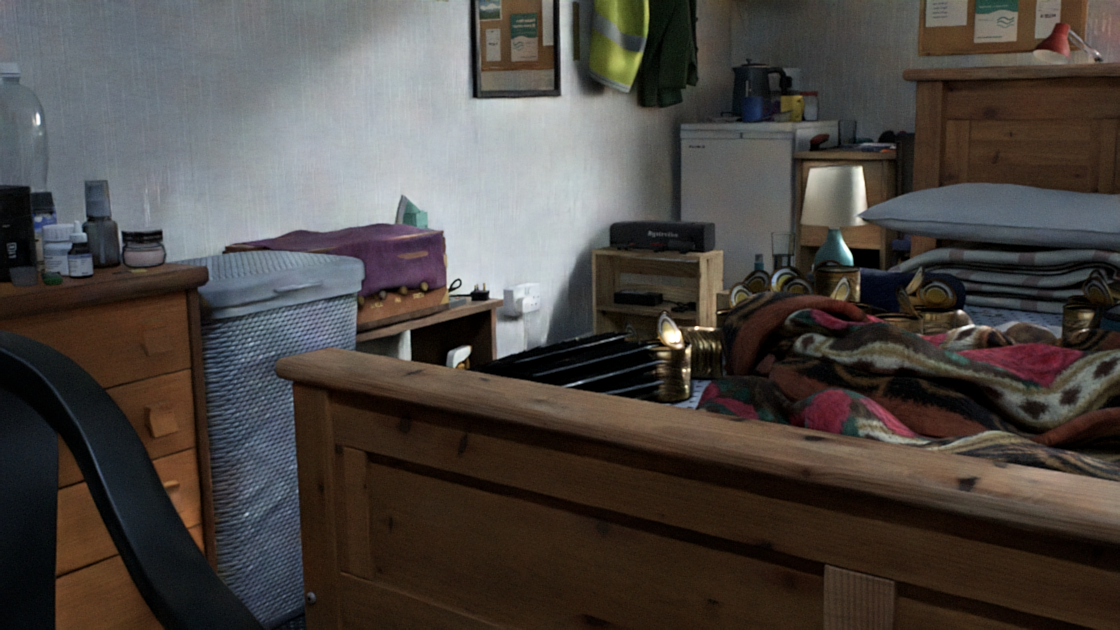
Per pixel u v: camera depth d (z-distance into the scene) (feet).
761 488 3.830
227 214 9.234
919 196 8.840
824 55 15.509
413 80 10.895
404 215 10.560
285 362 5.208
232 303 6.512
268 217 9.583
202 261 7.259
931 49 14.720
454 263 11.614
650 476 4.101
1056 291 8.201
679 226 13.161
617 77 13.174
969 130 10.074
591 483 4.270
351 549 5.173
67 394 3.098
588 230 13.591
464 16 11.427
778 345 5.708
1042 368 5.078
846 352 5.371
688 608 4.120
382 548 5.086
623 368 5.355
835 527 3.685
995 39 14.287
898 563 3.571
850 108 15.428
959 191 8.764
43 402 3.092
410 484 4.916
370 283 8.997
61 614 5.700
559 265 13.154
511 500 4.571
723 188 14.726
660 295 13.594
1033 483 3.392
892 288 7.787
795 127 14.209
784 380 5.459
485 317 10.482
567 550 4.429
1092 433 4.730
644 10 13.049
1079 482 3.394
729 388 5.425
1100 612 3.223
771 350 5.732
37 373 3.082
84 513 5.758
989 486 3.373
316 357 5.243
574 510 4.379
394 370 4.962
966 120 10.070
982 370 5.022
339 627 5.279
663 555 4.154
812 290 7.136
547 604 4.533
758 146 14.384
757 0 15.742
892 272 7.870
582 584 4.408
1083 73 9.257
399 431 4.866
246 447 6.795
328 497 5.179
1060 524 3.207
